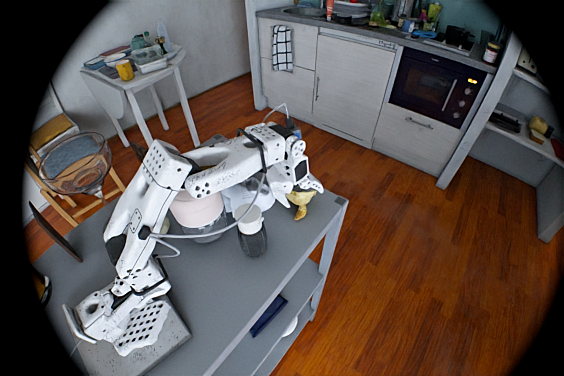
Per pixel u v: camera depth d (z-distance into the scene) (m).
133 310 0.301
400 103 1.633
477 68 1.221
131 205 0.230
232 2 2.424
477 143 1.964
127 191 0.239
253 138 0.285
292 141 0.307
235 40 2.728
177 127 2.241
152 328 0.290
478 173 1.916
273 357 0.866
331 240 0.577
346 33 1.564
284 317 0.642
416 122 1.607
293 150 0.305
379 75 1.596
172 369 0.284
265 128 0.309
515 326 1.096
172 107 2.497
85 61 1.614
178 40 2.189
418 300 1.215
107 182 1.733
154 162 0.221
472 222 1.566
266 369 0.838
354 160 1.966
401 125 1.724
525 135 1.447
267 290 0.362
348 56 1.639
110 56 1.368
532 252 1.403
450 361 1.012
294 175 0.341
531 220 1.587
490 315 1.148
